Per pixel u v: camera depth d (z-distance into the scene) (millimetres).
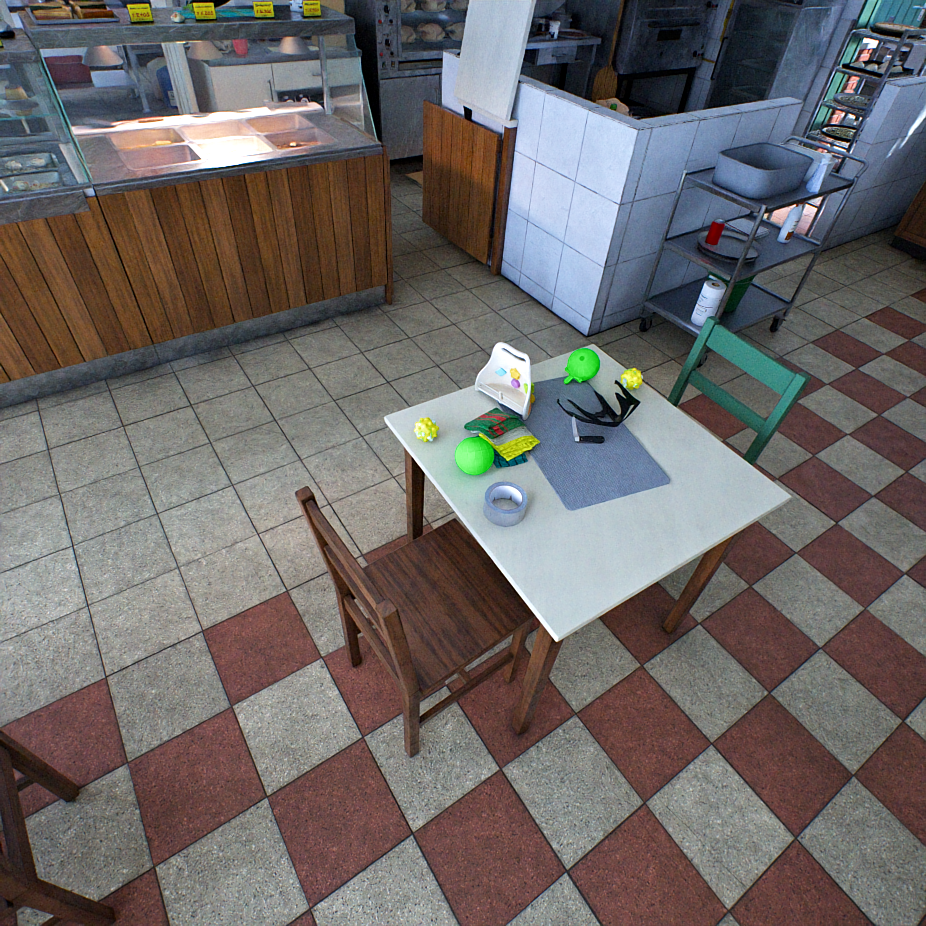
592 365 1752
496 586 1626
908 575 2304
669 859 1576
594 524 1418
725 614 2127
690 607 1943
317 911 1452
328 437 2656
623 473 1543
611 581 1304
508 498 1457
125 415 2677
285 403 2805
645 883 1534
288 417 2735
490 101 3208
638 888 1526
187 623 1973
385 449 2624
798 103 3131
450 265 3900
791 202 2653
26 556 2119
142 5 2268
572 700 1868
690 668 1970
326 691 1840
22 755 1366
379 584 1608
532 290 3643
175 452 2531
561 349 3275
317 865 1518
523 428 1615
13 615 1955
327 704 1811
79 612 1977
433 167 3857
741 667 1984
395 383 2966
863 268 4258
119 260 2524
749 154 2877
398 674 1333
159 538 2210
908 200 4728
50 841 1520
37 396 2717
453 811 1625
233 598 2050
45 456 2469
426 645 1489
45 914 1416
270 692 1827
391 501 2409
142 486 2385
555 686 1898
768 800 1695
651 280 3202
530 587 1280
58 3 2294
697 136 2847
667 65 5536
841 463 2745
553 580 1297
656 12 5101
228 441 2598
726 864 1576
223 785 1636
